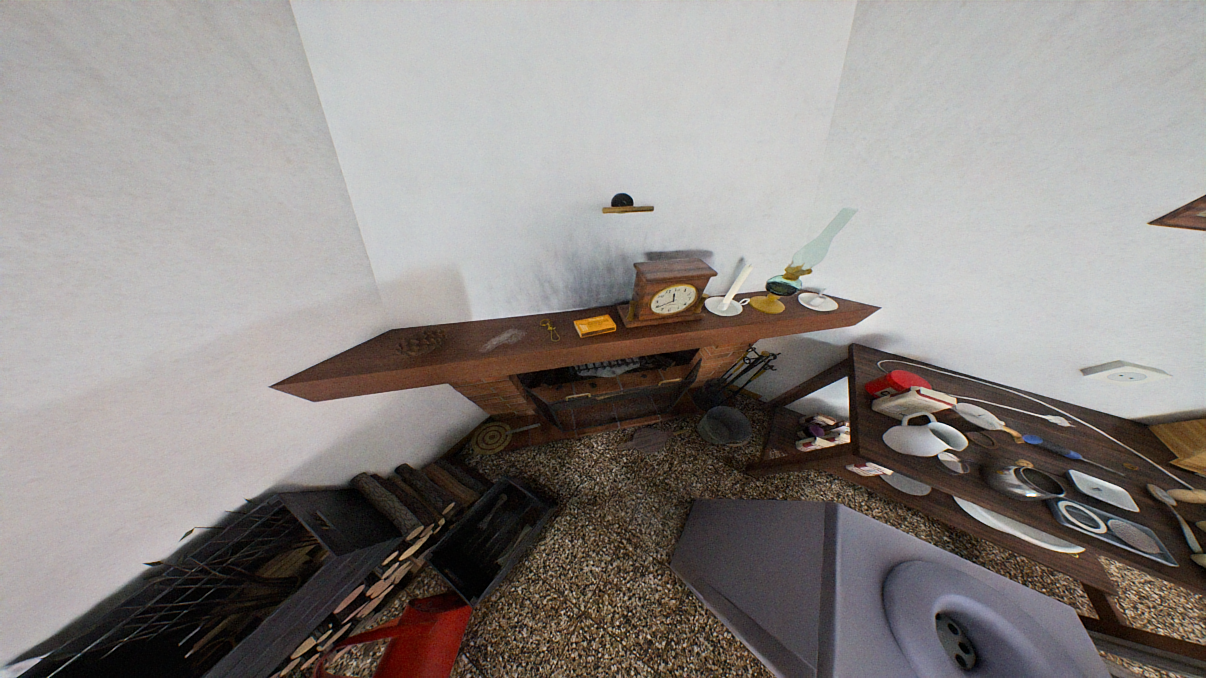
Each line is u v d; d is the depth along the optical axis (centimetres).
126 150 34.6
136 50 32.1
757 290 98.1
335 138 48.4
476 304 76.9
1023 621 38.0
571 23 45.4
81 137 32.1
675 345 84.6
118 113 33.1
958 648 40.0
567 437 142.3
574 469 135.0
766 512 69.9
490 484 125.8
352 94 45.3
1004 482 64.0
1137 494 65.8
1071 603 101.8
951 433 65.5
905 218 72.0
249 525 67.9
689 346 87.4
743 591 60.1
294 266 53.2
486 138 52.9
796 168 70.7
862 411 82.5
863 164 67.9
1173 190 50.9
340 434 80.9
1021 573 108.3
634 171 62.7
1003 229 65.1
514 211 62.8
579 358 78.8
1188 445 73.2
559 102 51.7
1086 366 77.9
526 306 81.0
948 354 93.9
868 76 57.4
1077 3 42.7
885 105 59.2
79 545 49.3
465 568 97.6
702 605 98.7
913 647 36.0
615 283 82.2
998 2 45.4
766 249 86.4
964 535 117.7
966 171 60.9
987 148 57.2
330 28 40.5
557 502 123.4
